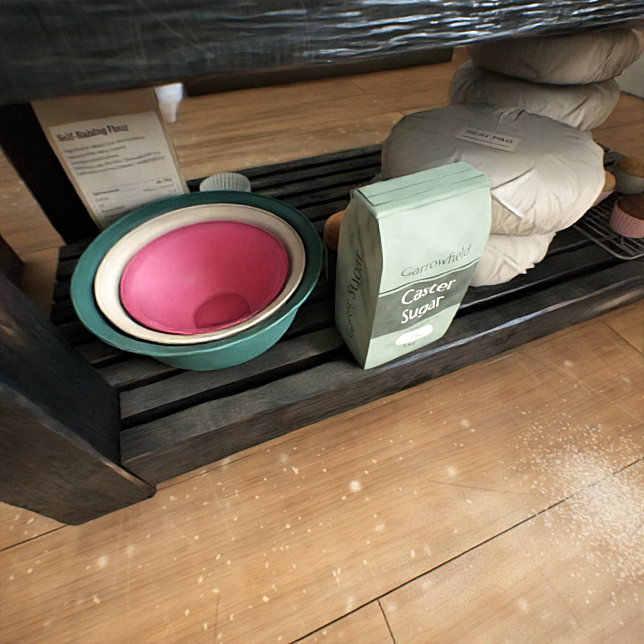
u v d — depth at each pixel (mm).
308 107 1147
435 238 274
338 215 429
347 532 371
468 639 316
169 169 450
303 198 608
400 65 1402
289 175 660
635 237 495
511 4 157
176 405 367
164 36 121
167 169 449
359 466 414
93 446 285
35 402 227
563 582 342
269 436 402
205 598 336
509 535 368
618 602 332
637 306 577
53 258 662
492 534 369
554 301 448
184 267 415
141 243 379
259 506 387
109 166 418
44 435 245
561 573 347
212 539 367
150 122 406
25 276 630
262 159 915
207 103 1175
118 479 333
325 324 433
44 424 238
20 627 323
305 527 374
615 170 566
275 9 127
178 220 400
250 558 356
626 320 556
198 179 652
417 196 263
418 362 405
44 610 330
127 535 370
